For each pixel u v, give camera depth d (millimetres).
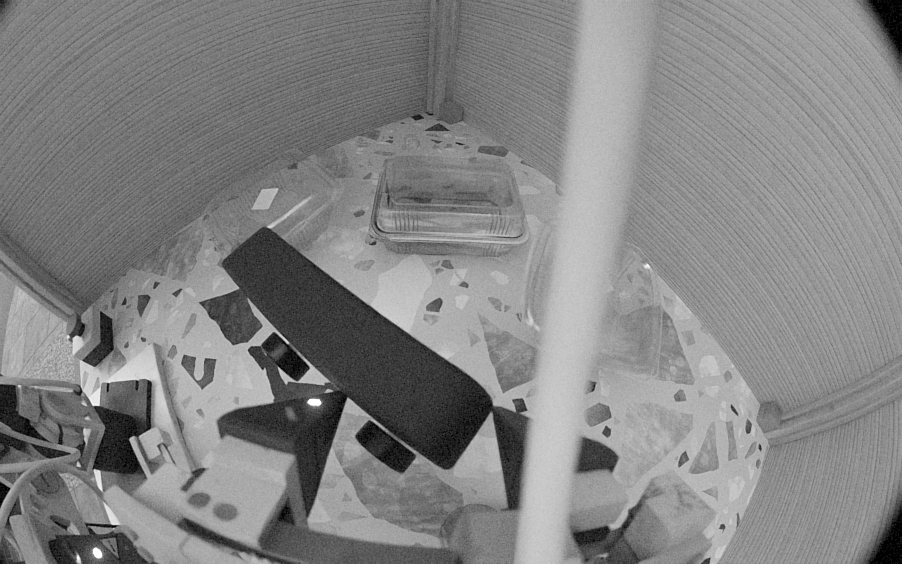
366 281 368
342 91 442
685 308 368
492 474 258
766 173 180
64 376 739
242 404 276
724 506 200
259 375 296
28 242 146
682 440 264
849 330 106
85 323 240
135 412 224
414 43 443
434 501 242
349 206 434
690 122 238
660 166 309
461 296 363
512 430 95
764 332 250
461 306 356
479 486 251
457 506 240
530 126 458
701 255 314
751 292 257
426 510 237
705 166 252
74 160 174
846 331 112
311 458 77
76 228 227
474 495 246
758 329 259
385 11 358
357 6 325
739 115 177
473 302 360
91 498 470
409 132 549
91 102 152
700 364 319
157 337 302
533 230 426
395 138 536
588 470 67
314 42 338
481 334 339
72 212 209
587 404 297
